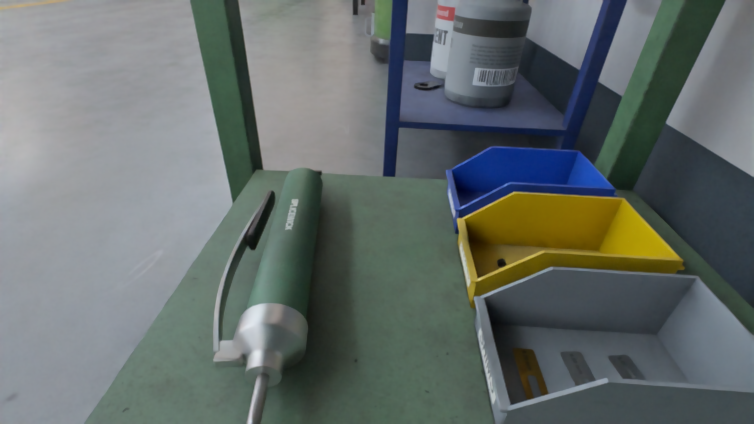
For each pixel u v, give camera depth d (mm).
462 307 396
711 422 261
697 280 326
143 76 1707
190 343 348
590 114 860
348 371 330
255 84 1666
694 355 325
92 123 1235
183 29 2747
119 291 637
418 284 422
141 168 995
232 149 616
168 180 949
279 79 1746
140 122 1257
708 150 539
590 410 261
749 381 276
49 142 1106
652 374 334
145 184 929
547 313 362
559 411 264
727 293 427
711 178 531
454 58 873
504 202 445
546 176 566
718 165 521
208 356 338
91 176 952
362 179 616
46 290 634
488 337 318
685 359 334
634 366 339
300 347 310
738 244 485
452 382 325
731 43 513
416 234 498
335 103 1490
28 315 590
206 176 972
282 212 438
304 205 453
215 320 325
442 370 334
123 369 324
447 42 1029
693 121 568
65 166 990
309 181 503
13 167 976
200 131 1212
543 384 322
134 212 829
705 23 480
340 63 2049
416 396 313
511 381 323
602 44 697
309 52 2252
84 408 475
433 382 324
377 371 331
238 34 542
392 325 373
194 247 738
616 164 595
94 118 1272
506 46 814
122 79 1657
